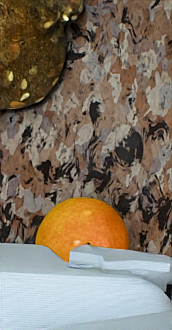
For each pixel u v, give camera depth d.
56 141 0.276
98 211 0.239
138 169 0.271
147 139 0.272
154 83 0.275
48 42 0.266
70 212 0.239
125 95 0.275
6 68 0.260
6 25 0.256
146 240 0.267
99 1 0.282
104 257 0.135
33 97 0.270
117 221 0.241
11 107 0.271
